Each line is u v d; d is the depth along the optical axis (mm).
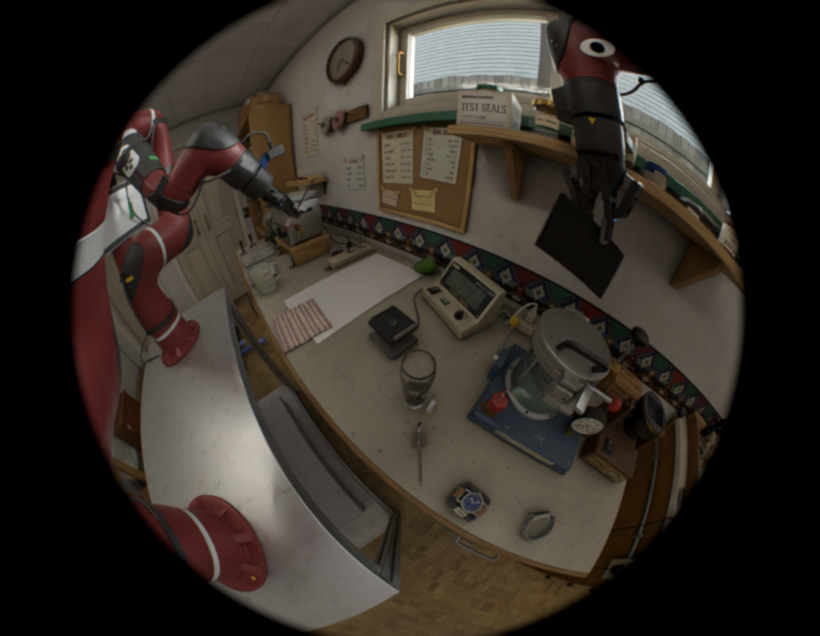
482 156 415
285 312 559
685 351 171
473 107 236
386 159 603
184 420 223
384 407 371
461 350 481
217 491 148
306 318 538
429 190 576
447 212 582
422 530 623
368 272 729
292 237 699
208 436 223
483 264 606
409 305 601
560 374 226
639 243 237
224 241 1542
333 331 512
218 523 86
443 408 371
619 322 351
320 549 132
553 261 441
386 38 247
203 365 345
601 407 290
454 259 579
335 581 88
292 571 83
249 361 1355
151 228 188
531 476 246
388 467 281
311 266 772
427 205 613
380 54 303
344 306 587
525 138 214
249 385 375
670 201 82
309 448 757
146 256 183
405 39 255
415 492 247
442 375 429
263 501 171
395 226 778
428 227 675
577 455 252
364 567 118
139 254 160
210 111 570
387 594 79
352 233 1005
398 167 594
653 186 98
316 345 478
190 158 137
